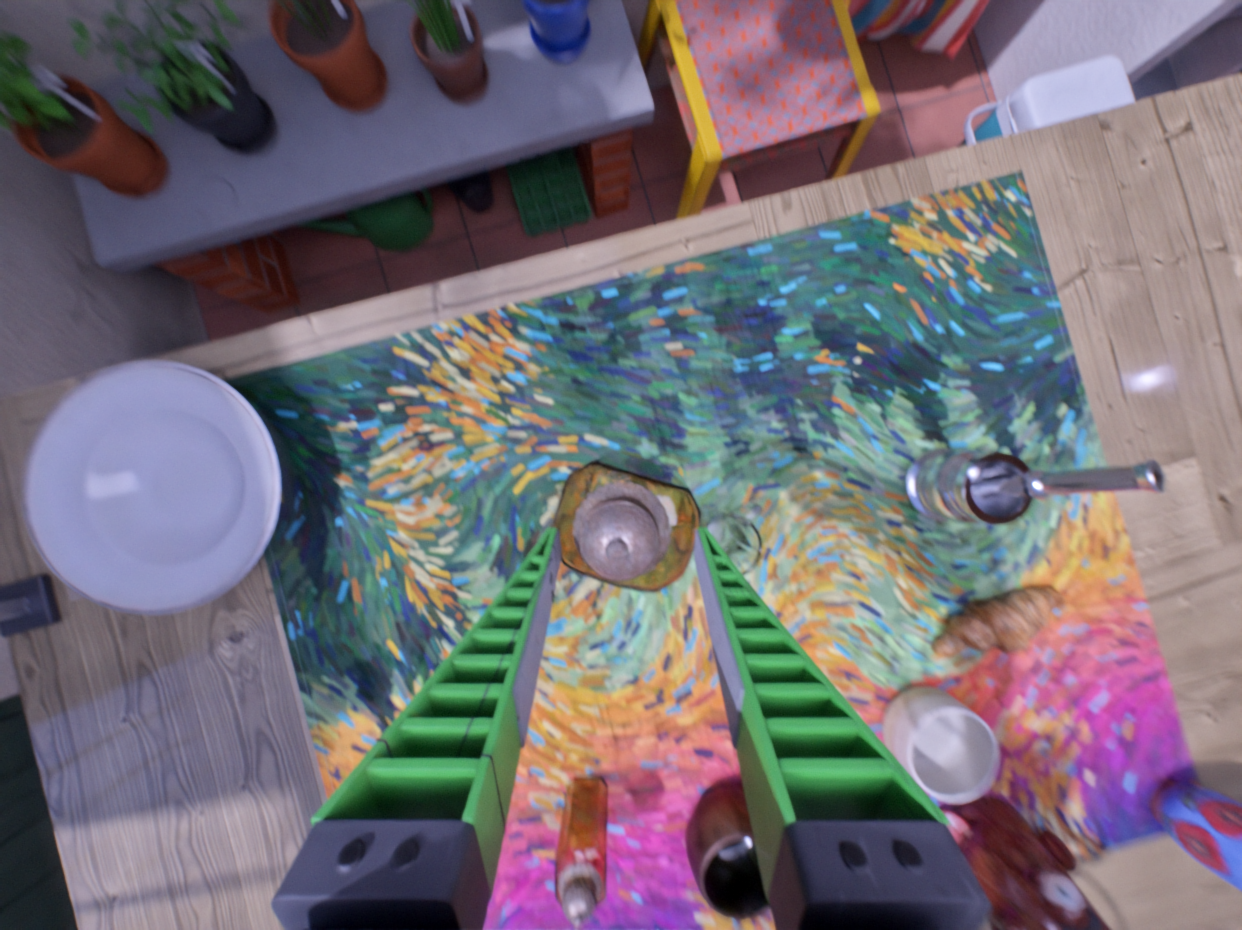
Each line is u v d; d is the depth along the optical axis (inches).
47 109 30.82
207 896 21.44
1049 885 17.55
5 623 21.07
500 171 58.51
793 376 22.37
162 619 21.66
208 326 57.49
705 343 22.33
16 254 39.74
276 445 21.88
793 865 3.34
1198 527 22.60
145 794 21.48
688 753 21.92
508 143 40.32
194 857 21.47
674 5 39.21
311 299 57.78
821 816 4.15
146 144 38.24
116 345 45.95
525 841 21.71
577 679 21.90
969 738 21.26
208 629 21.68
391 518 21.90
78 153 33.68
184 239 39.72
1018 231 22.71
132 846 21.43
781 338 22.40
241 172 39.86
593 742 21.86
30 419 21.74
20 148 42.61
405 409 22.02
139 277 50.70
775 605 22.14
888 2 46.50
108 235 39.56
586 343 22.23
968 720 21.14
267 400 21.91
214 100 35.71
